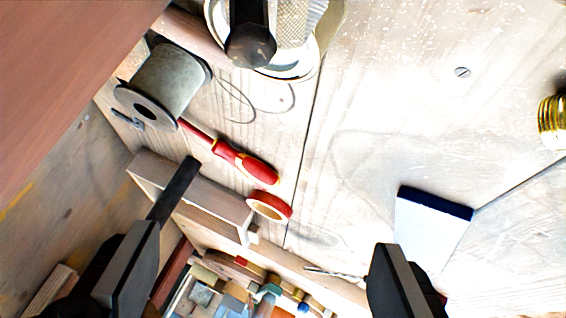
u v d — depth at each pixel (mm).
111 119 740
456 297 678
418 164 385
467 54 252
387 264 122
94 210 895
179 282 2078
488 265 507
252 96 424
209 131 565
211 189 764
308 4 136
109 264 108
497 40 234
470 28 236
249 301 1672
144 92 377
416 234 505
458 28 239
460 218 405
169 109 388
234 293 1741
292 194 628
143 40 431
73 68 140
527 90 254
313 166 501
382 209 514
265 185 555
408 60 279
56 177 726
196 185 767
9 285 736
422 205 420
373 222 566
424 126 332
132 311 112
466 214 406
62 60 134
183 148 686
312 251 877
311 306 1191
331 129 406
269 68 284
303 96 379
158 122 409
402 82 301
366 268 789
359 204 535
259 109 441
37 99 131
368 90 327
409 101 315
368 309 938
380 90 320
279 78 289
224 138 561
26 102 128
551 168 306
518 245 428
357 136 394
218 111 495
